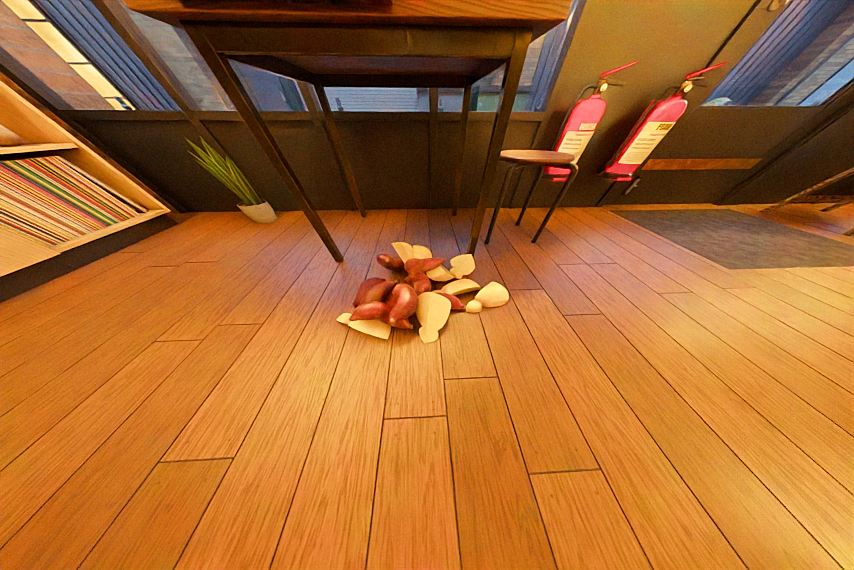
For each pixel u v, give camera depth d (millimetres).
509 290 728
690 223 1187
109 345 548
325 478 347
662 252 937
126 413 423
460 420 414
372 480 345
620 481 345
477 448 379
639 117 981
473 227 734
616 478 348
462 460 366
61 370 494
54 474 350
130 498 329
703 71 787
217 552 288
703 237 1046
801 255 911
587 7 697
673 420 415
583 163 1157
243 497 330
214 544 293
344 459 367
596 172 1206
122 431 399
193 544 293
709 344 555
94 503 324
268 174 1136
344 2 297
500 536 300
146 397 447
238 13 308
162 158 1044
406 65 610
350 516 314
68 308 654
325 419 415
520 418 417
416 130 990
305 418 416
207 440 388
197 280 768
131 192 990
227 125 940
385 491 335
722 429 403
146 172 1098
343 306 664
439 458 368
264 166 1099
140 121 913
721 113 998
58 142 805
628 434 397
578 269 830
